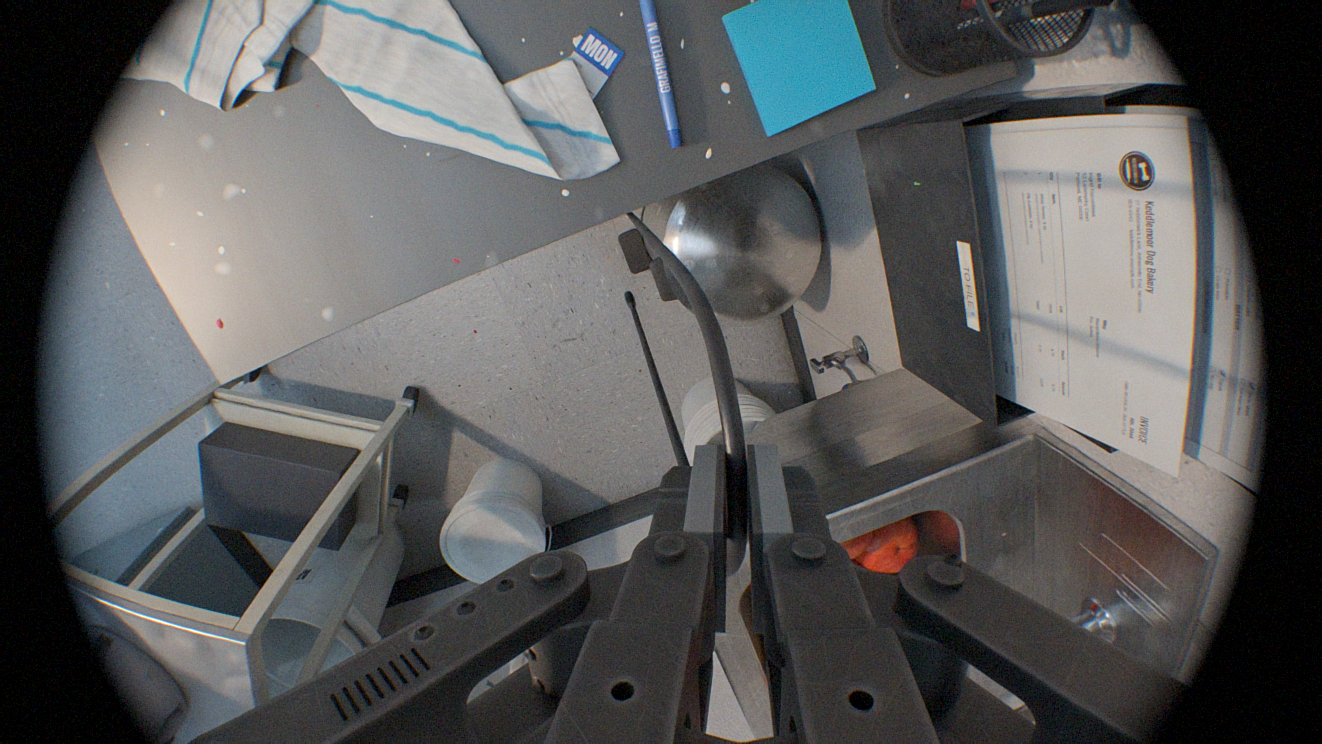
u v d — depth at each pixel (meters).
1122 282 0.287
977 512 0.513
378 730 0.057
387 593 1.278
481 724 0.076
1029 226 0.338
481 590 0.077
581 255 1.217
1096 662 0.054
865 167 0.469
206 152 0.299
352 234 0.330
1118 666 0.053
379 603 1.217
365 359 1.255
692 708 0.061
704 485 0.103
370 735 0.056
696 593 0.074
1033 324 0.370
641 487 1.475
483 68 0.298
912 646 0.069
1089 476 0.420
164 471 1.305
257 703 0.625
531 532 1.211
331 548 1.078
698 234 0.805
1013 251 0.360
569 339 1.290
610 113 0.320
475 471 1.402
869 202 0.674
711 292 0.842
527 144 0.309
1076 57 0.298
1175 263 0.249
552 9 0.294
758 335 1.338
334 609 0.984
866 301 0.804
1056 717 0.052
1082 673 0.053
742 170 0.788
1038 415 0.489
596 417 1.378
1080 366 0.343
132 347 1.171
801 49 0.310
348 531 1.130
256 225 0.320
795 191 0.805
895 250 0.476
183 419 0.950
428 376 1.288
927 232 0.413
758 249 0.814
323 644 0.907
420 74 0.295
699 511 0.095
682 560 0.081
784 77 0.316
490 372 1.301
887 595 0.076
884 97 0.332
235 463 0.982
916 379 0.694
